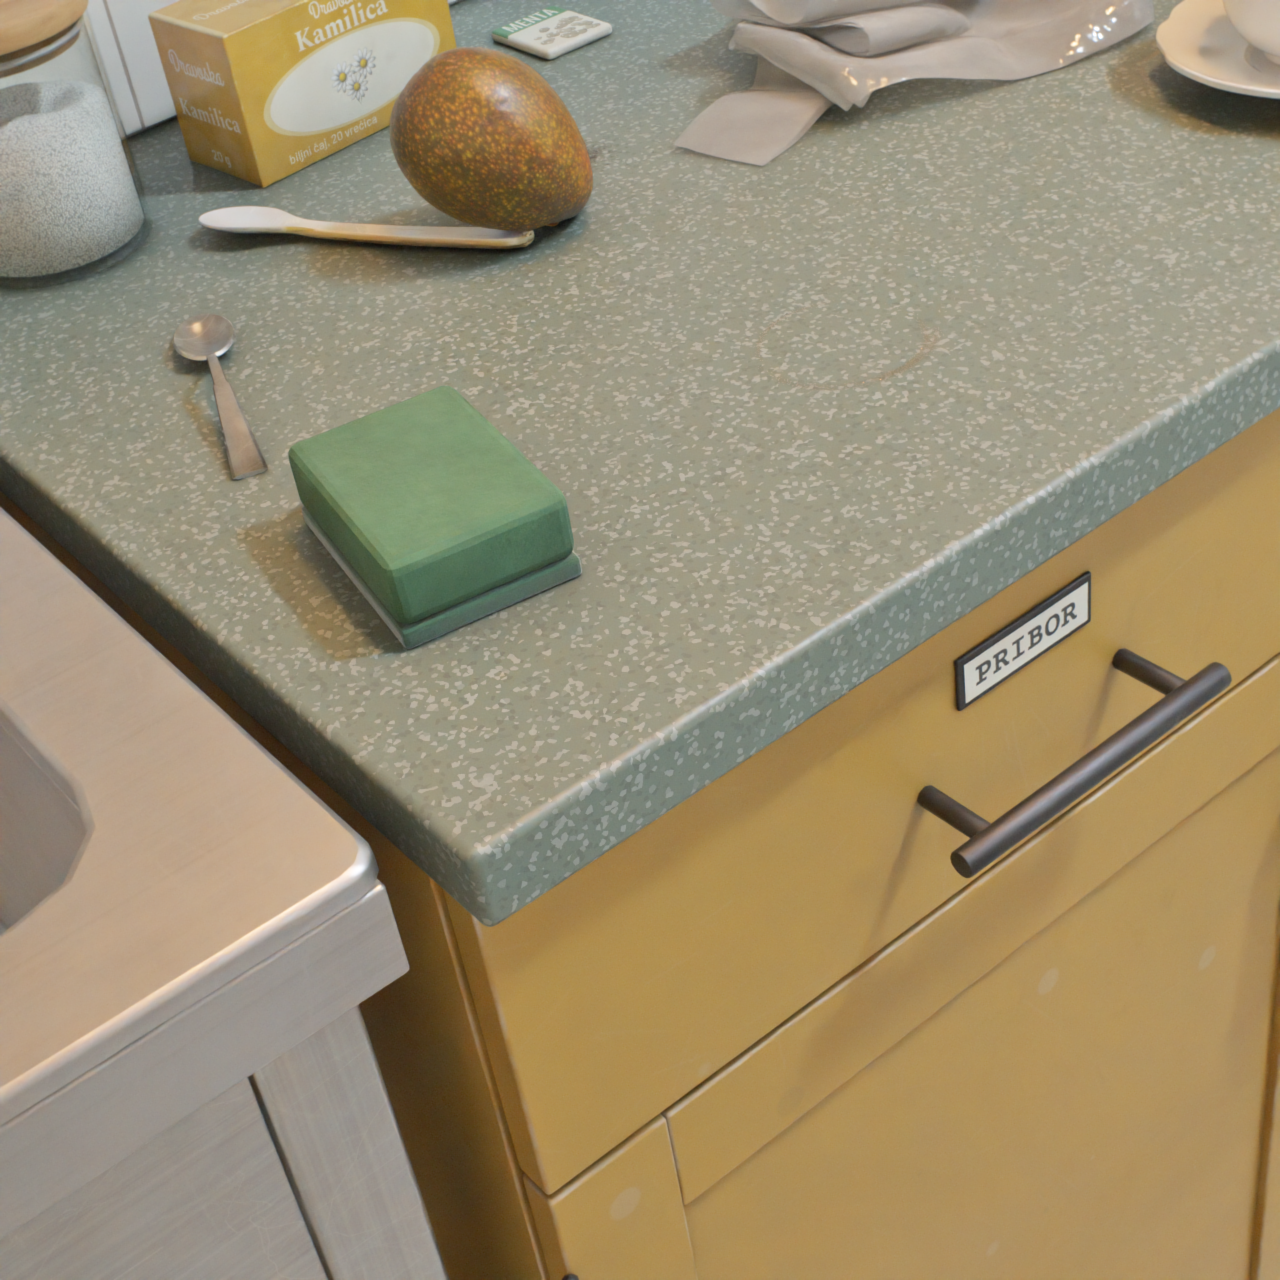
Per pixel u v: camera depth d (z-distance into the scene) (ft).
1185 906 3.067
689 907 2.236
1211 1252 3.751
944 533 2.183
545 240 2.900
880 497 2.256
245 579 2.310
